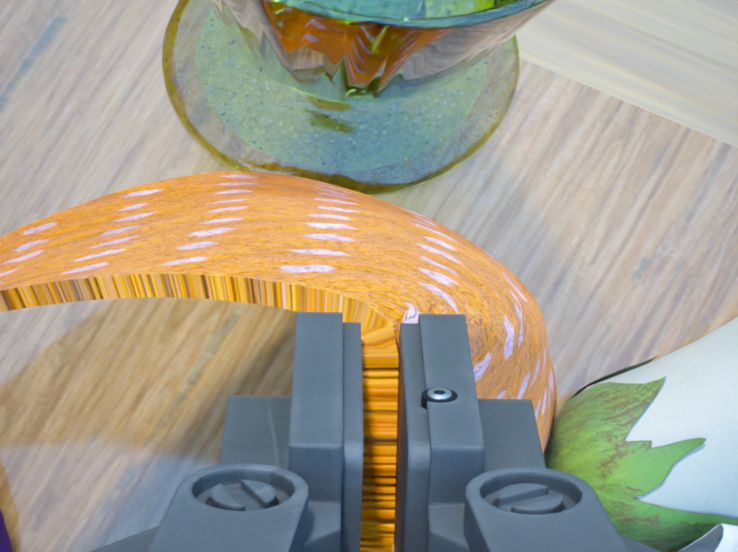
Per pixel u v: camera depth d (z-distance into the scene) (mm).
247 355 511
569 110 529
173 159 519
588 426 471
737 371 466
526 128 527
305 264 280
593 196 525
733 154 530
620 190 526
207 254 302
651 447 464
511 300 338
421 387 221
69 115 519
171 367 509
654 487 463
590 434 469
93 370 508
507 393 347
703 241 525
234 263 286
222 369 510
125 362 509
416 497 209
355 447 208
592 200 525
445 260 331
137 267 300
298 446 204
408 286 268
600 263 522
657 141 529
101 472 503
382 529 237
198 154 520
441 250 342
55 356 508
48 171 516
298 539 195
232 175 455
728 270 524
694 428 463
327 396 216
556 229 523
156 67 523
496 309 317
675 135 530
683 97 532
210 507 196
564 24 534
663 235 525
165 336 511
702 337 486
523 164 525
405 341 233
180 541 189
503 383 336
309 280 265
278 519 194
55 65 522
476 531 195
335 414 211
